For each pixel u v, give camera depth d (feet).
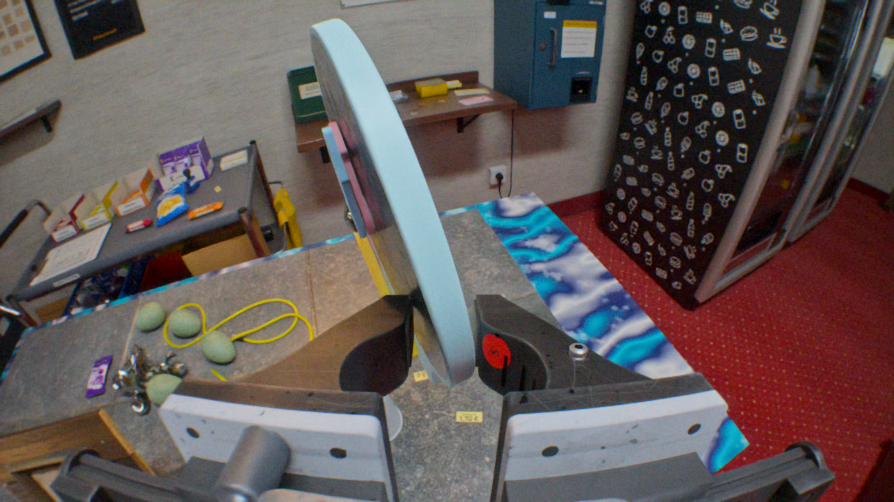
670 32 4.108
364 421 0.183
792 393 4.140
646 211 5.818
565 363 0.285
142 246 2.722
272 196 4.689
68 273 2.457
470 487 1.566
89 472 0.167
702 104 4.113
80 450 0.177
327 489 0.183
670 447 0.192
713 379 4.564
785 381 4.314
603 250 6.806
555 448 0.184
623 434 0.183
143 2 2.728
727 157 4.027
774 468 0.188
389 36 4.254
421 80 4.756
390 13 4.063
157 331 2.275
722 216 4.379
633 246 6.373
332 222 5.640
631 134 5.585
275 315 2.403
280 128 4.434
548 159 6.550
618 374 0.266
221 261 3.361
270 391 0.199
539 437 0.180
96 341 2.170
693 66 4.007
